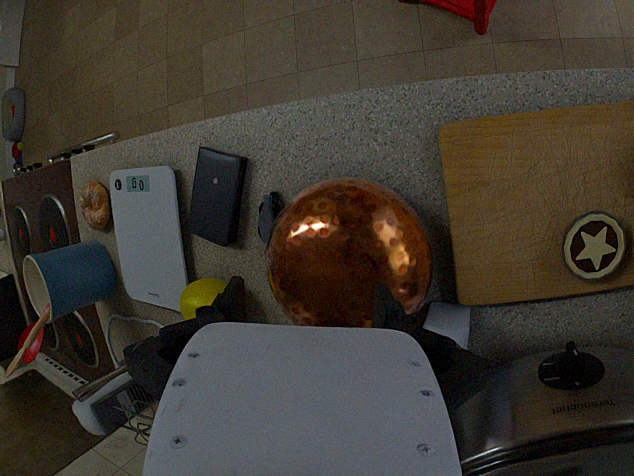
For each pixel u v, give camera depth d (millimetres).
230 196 429
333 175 406
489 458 232
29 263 441
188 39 1518
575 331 348
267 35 1396
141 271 501
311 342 133
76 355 683
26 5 2102
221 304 170
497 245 347
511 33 1138
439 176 374
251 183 439
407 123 377
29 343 373
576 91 323
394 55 1265
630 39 1009
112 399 433
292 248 326
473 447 254
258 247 447
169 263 477
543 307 357
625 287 327
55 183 606
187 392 93
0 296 708
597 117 304
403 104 375
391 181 389
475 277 357
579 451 200
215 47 1476
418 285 324
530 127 325
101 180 535
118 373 407
